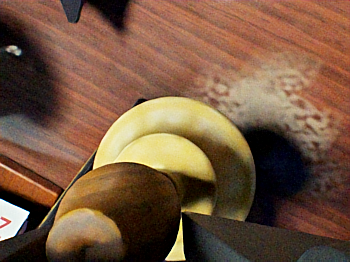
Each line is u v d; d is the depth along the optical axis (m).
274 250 0.061
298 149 0.347
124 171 0.090
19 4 0.337
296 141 0.344
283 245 0.063
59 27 0.339
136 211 0.079
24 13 0.340
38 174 0.414
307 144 0.344
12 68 0.365
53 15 0.336
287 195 0.369
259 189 0.372
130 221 0.075
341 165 0.346
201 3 0.309
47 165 0.406
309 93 0.324
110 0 0.321
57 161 0.402
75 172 0.403
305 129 0.338
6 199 0.420
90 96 0.363
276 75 0.323
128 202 0.079
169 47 0.329
